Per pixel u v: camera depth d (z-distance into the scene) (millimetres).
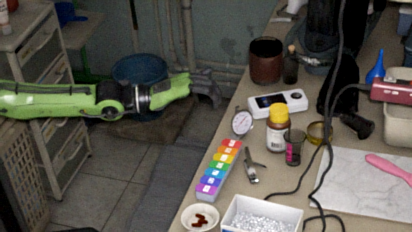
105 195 2617
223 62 2864
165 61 2785
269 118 1378
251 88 1601
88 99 1310
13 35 2115
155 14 2728
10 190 1792
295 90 1543
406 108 1516
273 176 1382
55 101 1302
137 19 2852
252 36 2739
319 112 1519
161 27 2845
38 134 2324
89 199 2605
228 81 2929
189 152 2763
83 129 2651
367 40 1728
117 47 3004
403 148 1426
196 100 2989
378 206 1299
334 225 1278
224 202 1334
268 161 1415
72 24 2639
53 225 2514
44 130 2353
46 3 2243
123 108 1329
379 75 1530
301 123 1500
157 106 1335
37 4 2249
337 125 1490
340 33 927
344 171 1373
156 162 2729
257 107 1504
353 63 1486
